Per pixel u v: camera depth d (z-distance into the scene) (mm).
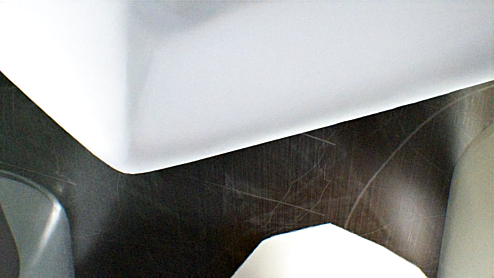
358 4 175
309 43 180
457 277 301
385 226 287
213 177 287
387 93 166
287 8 186
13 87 273
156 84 205
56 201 321
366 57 170
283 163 273
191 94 198
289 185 281
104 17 198
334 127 254
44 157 300
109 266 351
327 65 176
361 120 249
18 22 185
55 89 193
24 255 360
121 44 202
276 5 188
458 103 235
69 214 326
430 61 161
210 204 300
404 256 298
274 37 187
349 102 171
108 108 202
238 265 328
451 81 159
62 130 285
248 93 187
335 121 175
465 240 283
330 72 175
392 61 166
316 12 181
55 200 321
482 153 248
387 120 246
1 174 315
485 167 253
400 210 278
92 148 204
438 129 245
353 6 175
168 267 341
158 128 202
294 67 181
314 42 179
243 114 187
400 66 165
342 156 263
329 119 175
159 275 348
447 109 237
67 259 355
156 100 204
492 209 267
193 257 331
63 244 346
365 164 264
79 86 196
